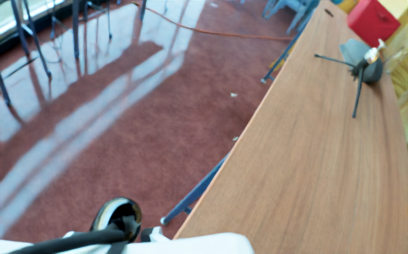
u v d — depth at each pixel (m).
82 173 1.252
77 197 1.171
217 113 1.876
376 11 1.064
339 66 0.780
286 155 0.430
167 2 2.570
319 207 0.394
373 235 0.407
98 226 0.146
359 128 0.599
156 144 1.537
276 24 3.337
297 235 0.347
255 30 2.931
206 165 1.590
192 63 2.096
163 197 1.366
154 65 1.914
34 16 1.505
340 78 0.722
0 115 1.186
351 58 0.786
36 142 1.221
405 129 1.914
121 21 2.088
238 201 0.344
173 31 2.270
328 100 0.603
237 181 0.363
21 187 1.053
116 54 1.831
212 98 1.946
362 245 0.382
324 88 0.631
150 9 2.344
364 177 0.492
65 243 0.101
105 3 2.174
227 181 0.356
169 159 1.514
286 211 0.364
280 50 2.878
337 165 0.474
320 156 0.466
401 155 0.646
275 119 0.472
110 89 1.629
